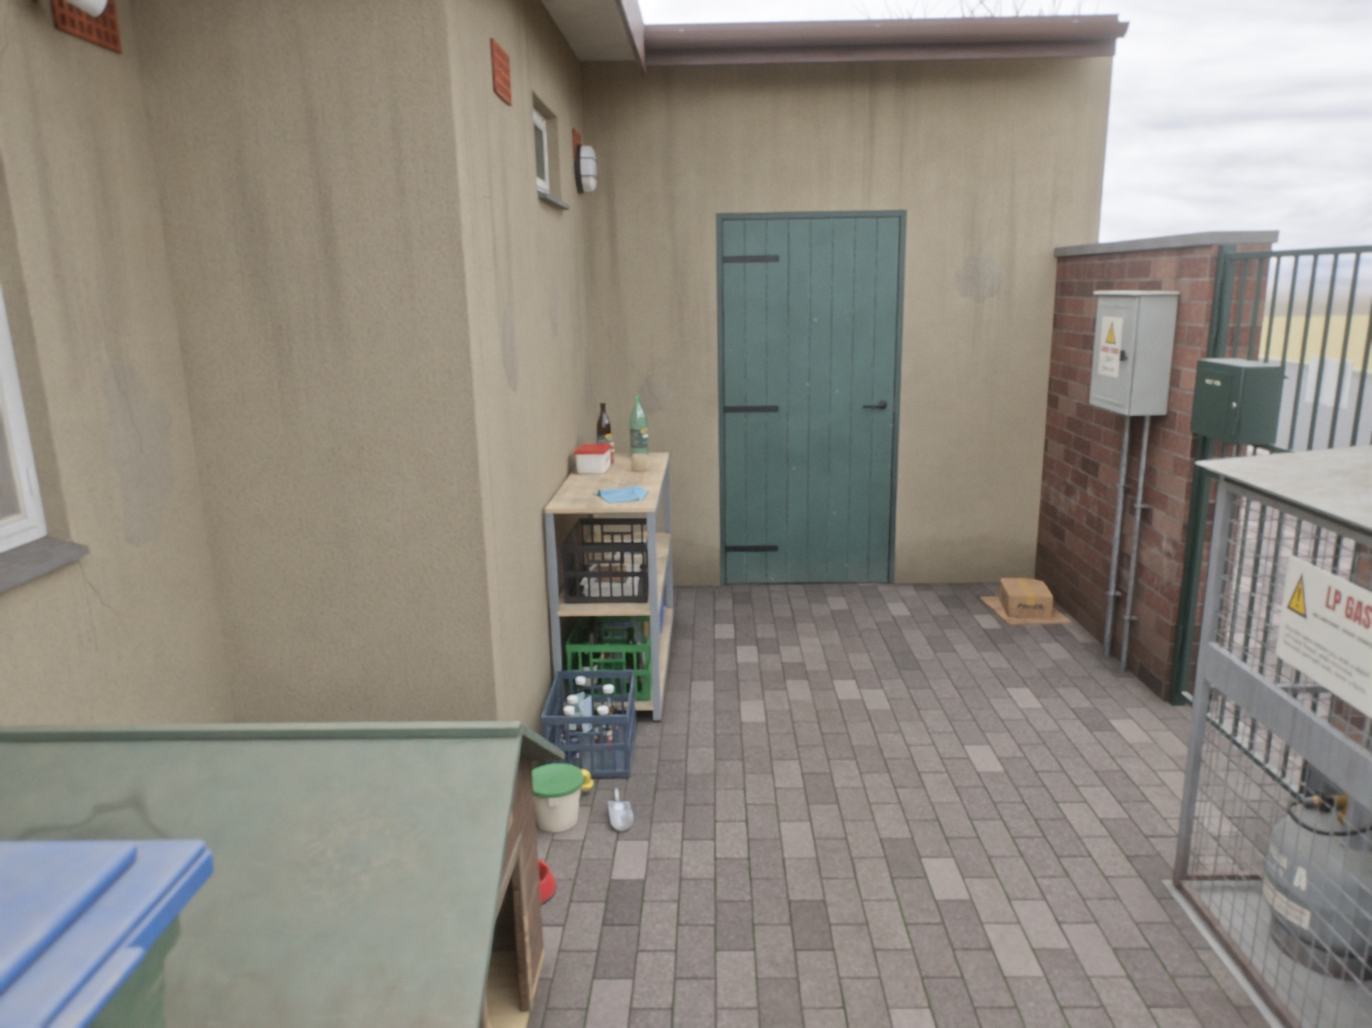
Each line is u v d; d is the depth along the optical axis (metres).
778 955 2.443
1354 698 1.903
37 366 2.047
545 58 3.782
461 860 1.631
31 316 2.023
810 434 5.232
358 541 2.704
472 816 1.685
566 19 3.985
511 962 2.332
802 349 5.122
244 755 1.777
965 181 4.903
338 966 1.518
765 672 4.217
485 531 2.699
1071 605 4.842
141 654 2.389
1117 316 3.861
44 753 1.789
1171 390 3.754
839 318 5.080
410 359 2.579
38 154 2.046
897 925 2.548
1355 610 1.897
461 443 2.632
